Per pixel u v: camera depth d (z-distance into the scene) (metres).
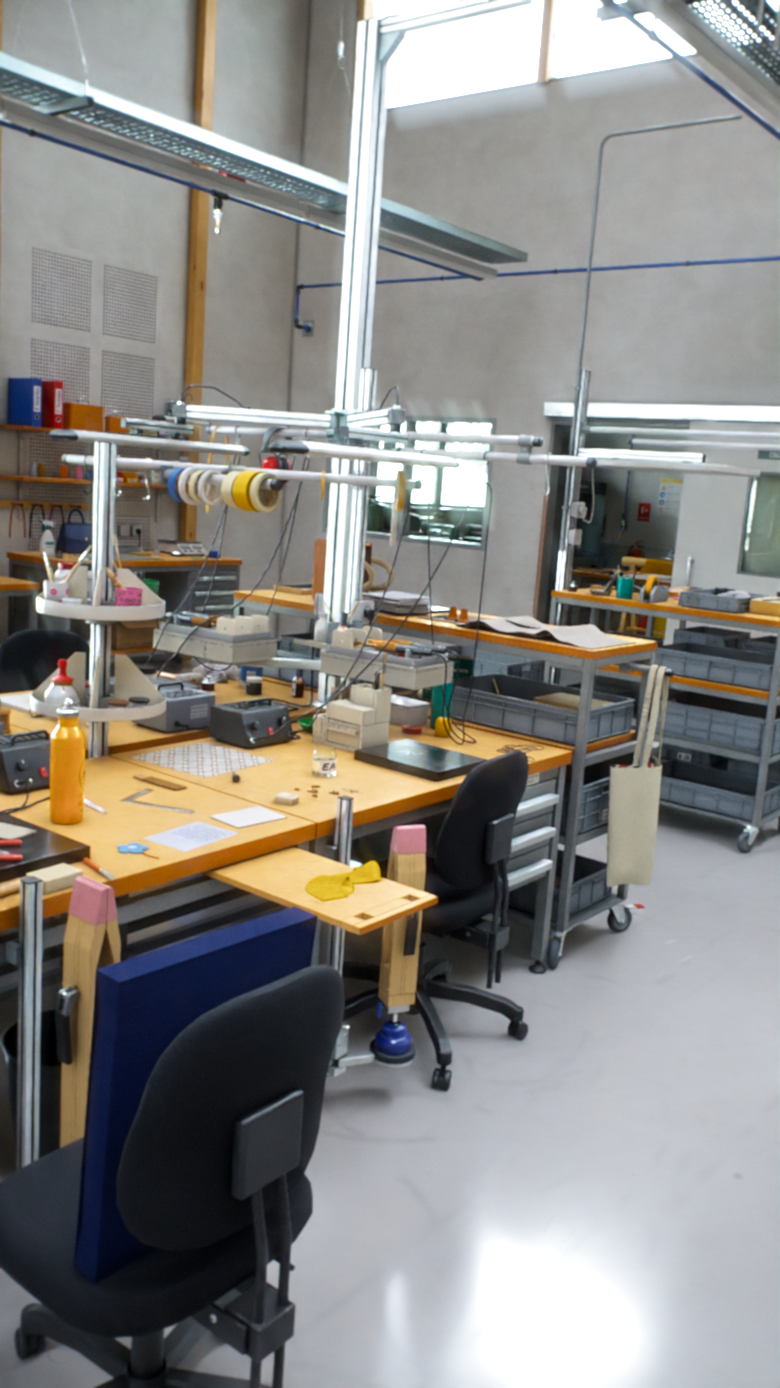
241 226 9.190
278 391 9.826
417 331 9.030
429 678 3.583
